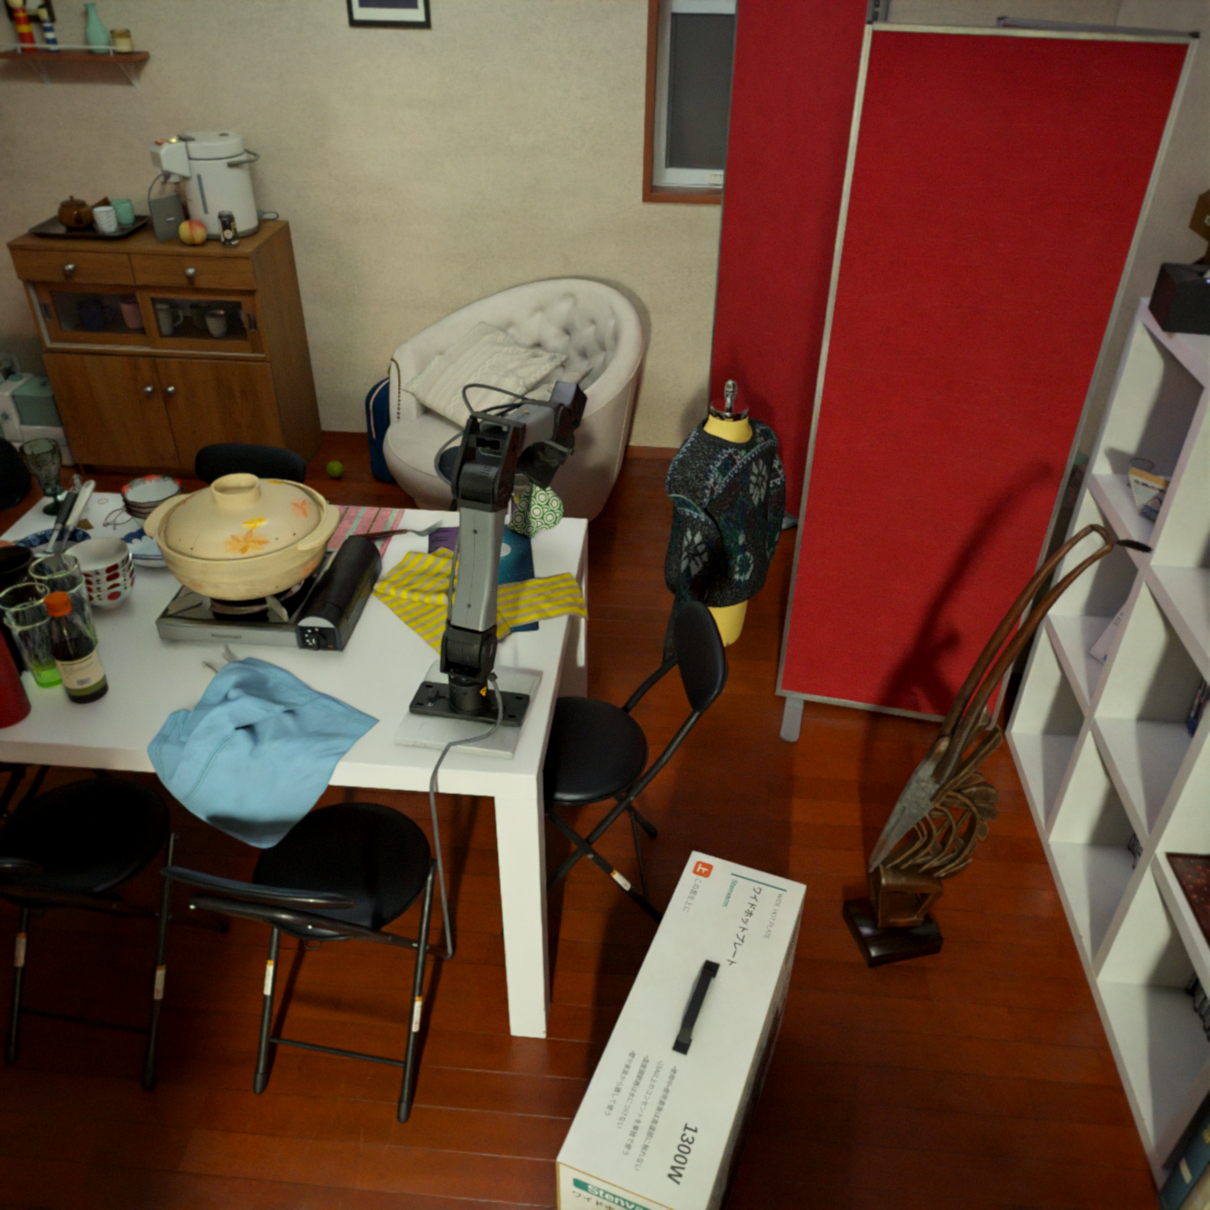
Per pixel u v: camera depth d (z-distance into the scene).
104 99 3.472
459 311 3.497
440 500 3.124
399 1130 1.879
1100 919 2.239
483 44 3.285
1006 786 2.613
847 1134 1.884
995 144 1.996
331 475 3.864
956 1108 1.926
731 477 2.697
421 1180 1.808
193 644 1.891
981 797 2.028
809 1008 2.093
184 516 1.840
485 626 1.649
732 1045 1.575
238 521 1.817
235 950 2.186
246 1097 1.925
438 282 3.731
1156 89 1.885
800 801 2.561
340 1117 1.897
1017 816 2.529
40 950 2.180
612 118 3.376
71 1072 1.961
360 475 3.908
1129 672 2.131
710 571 2.740
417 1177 1.812
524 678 1.801
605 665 2.990
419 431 3.313
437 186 3.543
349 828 1.867
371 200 3.587
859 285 2.202
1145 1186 1.816
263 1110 1.906
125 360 3.573
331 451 4.066
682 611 2.082
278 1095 1.929
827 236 3.088
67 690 1.739
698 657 1.964
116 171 3.603
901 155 2.046
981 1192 1.804
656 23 3.200
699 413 3.934
